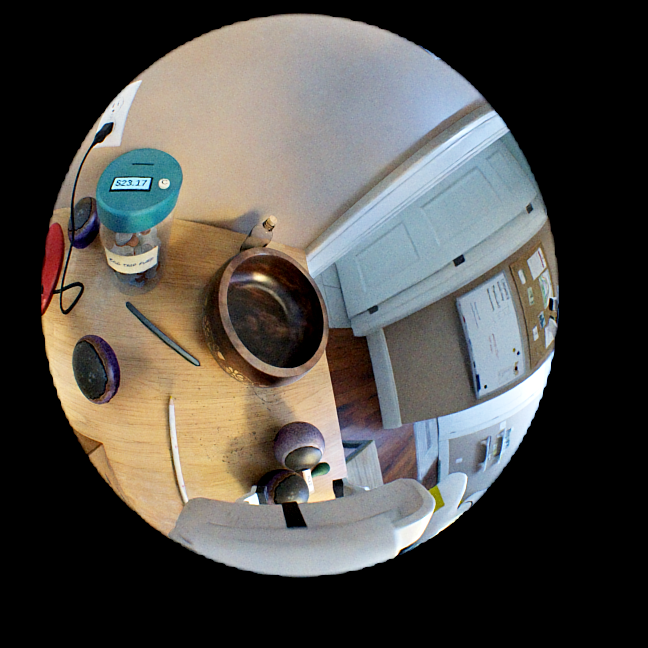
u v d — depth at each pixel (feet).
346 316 5.851
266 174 1.004
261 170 0.973
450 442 6.517
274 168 0.979
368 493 0.370
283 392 1.105
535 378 3.162
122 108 0.308
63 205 0.429
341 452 1.145
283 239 1.547
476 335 3.441
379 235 5.217
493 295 3.146
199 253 1.108
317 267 1.918
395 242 4.808
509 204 2.207
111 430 0.455
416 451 5.626
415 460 5.436
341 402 4.529
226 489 0.668
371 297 5.254
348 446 2.217
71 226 0.421
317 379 1.283
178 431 0.685
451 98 0.498
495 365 2.872
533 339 1.976
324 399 1.251
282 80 0.544
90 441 0.285
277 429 0.985
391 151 0.937
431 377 4.289
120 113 0.327
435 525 0.479
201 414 0.791
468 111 0.523
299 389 1.174
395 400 4.971
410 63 0.385
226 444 0.794
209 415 0.813
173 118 0.549
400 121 0.746
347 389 4.804
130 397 0.602
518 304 2.534
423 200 4.150
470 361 3.494
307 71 0.513
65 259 0.486
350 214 1.349
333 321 5.430
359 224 1.445
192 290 1.006
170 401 0.707
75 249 0.555
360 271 5.670
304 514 0.324
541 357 1.567
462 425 6.298
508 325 2.725
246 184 1.033
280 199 1.190
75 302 0.509
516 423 3.389
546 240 1.475
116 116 0.322
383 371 5.432
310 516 0.313
